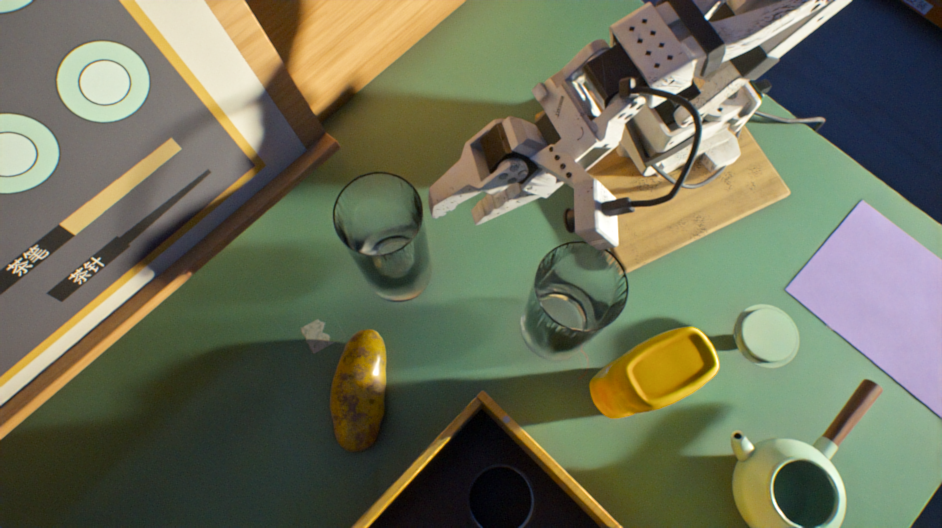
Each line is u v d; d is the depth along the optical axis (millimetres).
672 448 537
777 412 546
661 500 524
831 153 623
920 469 533
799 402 549
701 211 592
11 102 309
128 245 397
